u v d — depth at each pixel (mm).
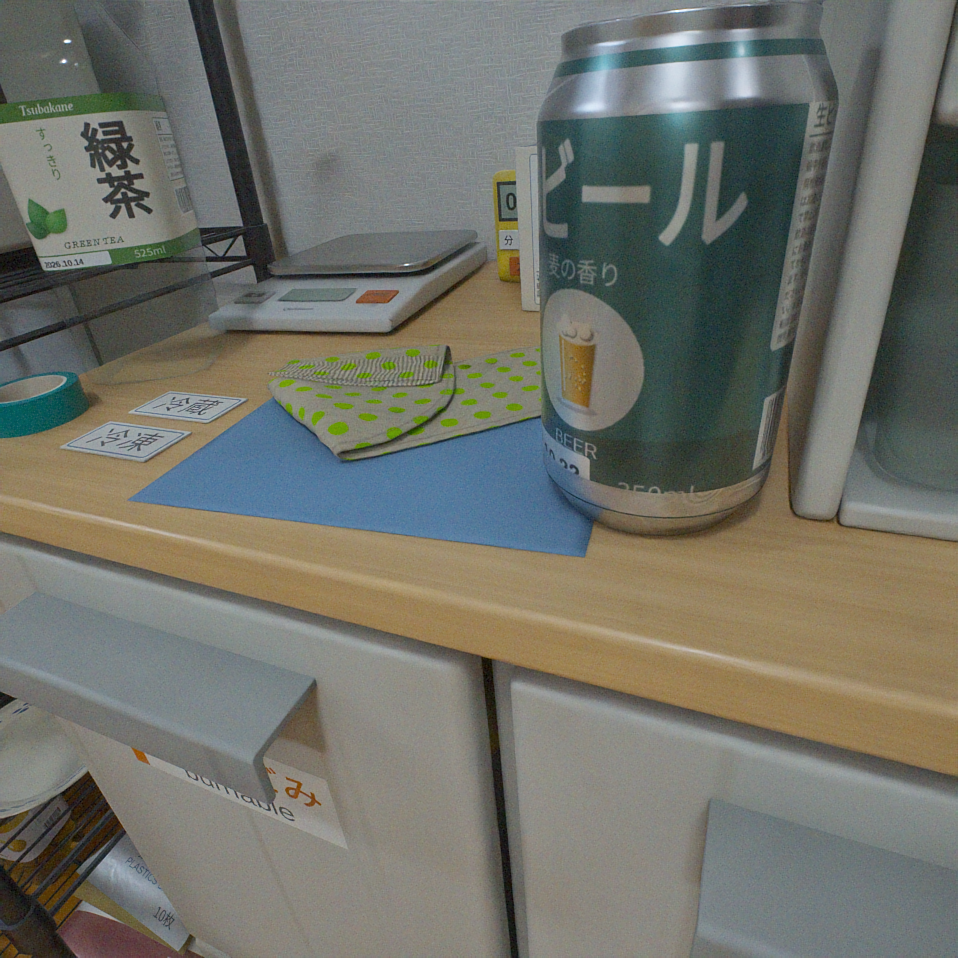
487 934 263
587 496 170
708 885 147
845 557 160
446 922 272
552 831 204
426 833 239
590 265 140
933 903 139
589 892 213
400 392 272
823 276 169
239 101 573
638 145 122
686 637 141
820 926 138
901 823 144
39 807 827
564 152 135
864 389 152
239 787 203
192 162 626
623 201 129
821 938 136
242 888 361
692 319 136
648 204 127
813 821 155
